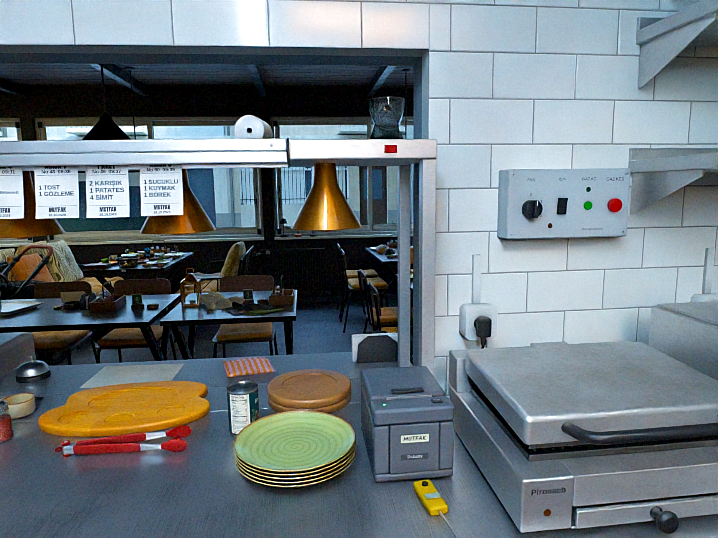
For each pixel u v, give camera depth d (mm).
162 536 743
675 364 909
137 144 933
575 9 1123
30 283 4311
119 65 4802
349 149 1001
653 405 754
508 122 1145
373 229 6462
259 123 1095
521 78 1133
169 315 2831
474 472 902
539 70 1135
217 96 5908
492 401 854
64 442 971
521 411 746
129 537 741
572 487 715
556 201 1127
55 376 1408
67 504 822
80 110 5766
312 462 880
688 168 1004
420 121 1199
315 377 1279
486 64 1120
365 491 850
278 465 872
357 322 5410
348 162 1122
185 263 6161
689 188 1219
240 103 5949
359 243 6360
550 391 807
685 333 1000
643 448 770
